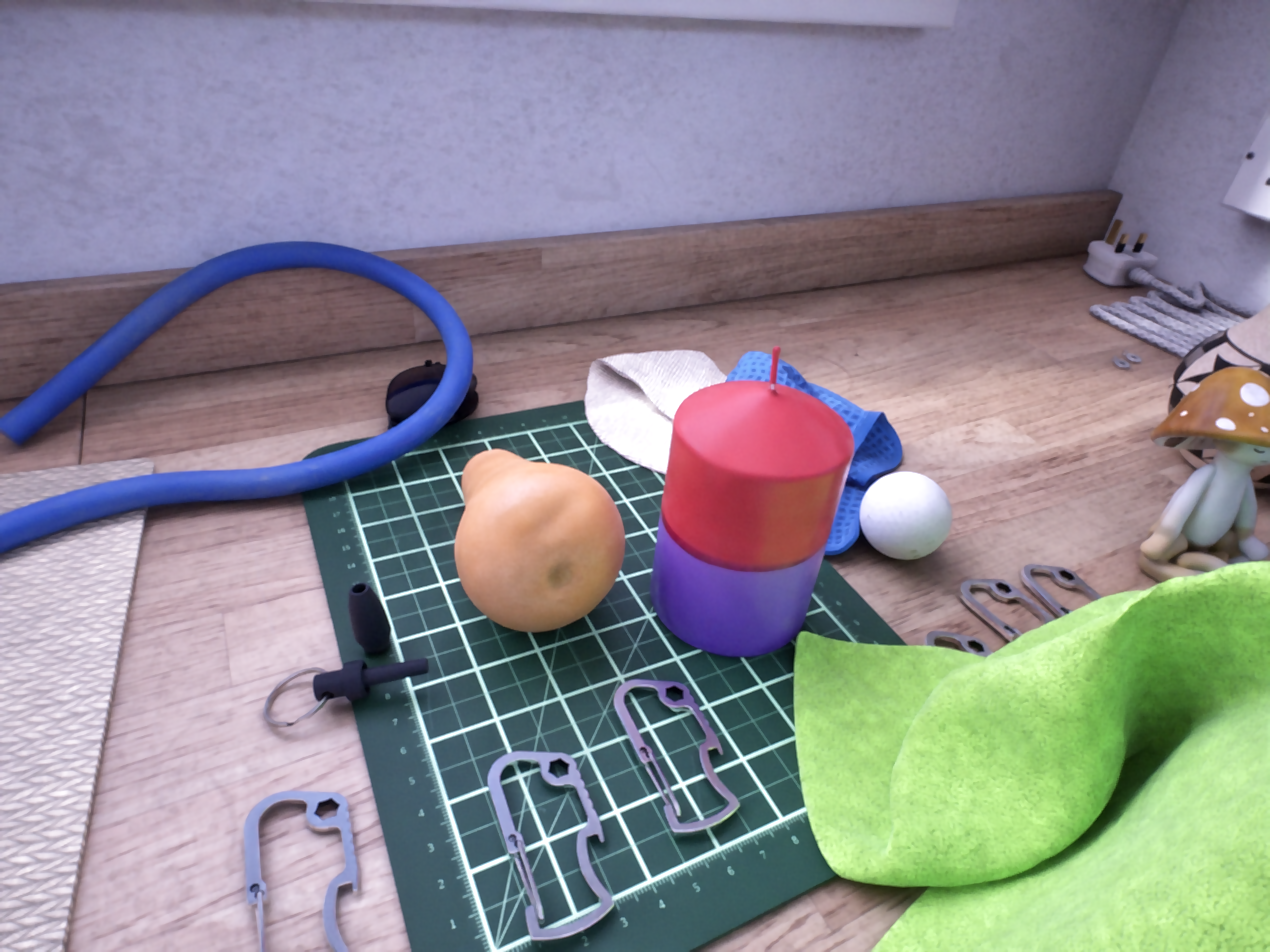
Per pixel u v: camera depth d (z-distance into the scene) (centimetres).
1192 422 36.1
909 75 60.3
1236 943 17.0
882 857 24.8
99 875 23.4
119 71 38.4
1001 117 67.2
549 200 52.5
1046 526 41.8
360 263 45.6
